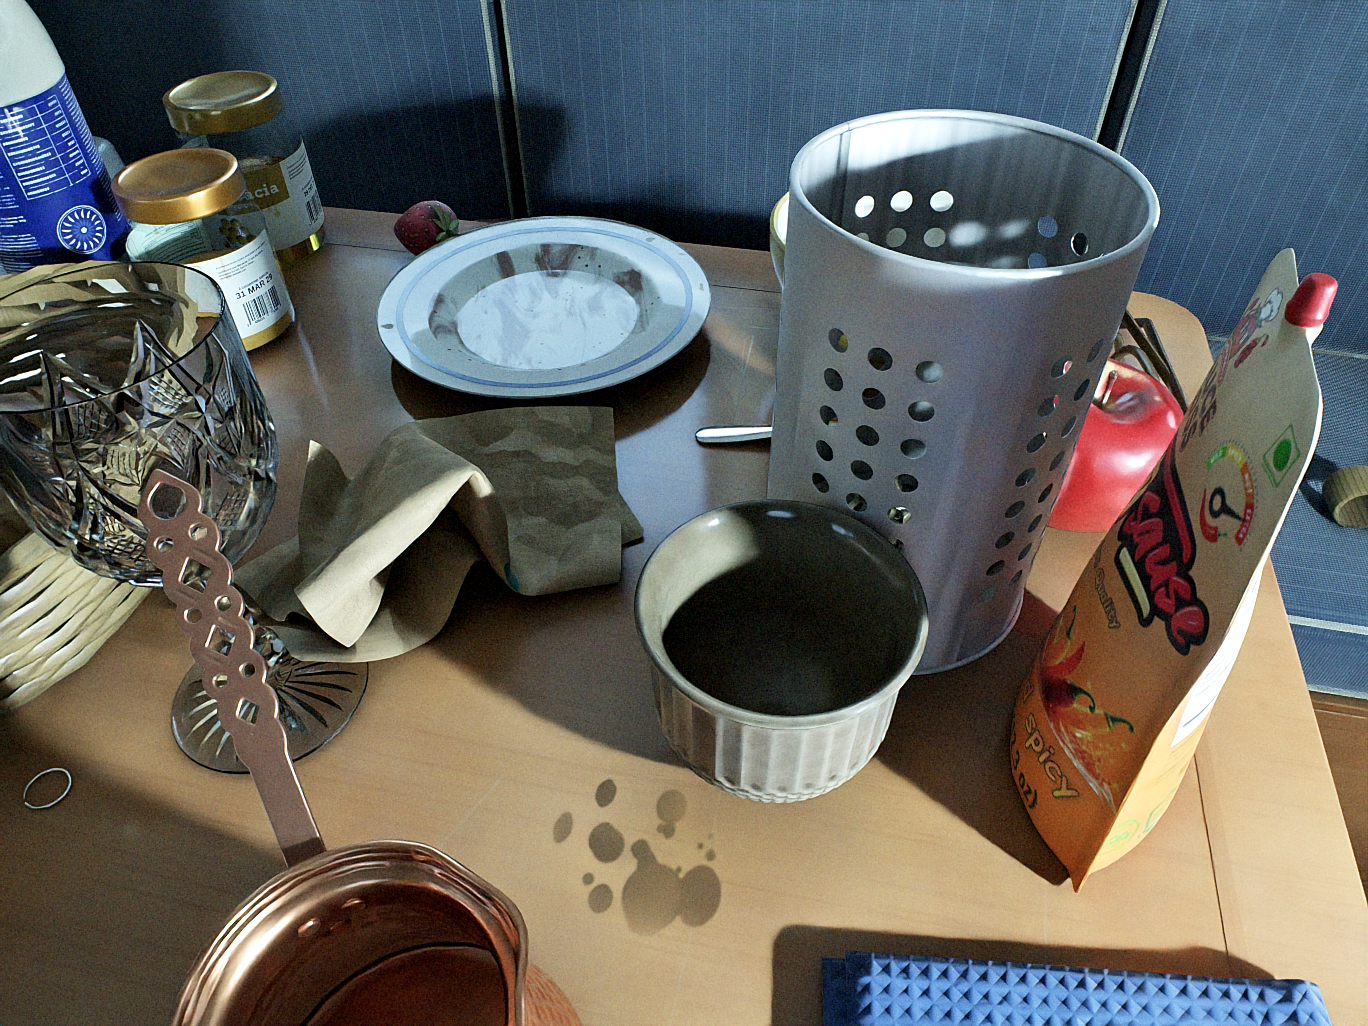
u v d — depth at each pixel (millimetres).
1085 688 298
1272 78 846
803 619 370
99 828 343
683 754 323
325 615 352
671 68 961
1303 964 305
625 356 521
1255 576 219
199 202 489
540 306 577
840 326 296
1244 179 910
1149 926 315
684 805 348
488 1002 299
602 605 416
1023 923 316
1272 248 950
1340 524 834
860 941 313
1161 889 324
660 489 469
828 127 969
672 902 322
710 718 293
